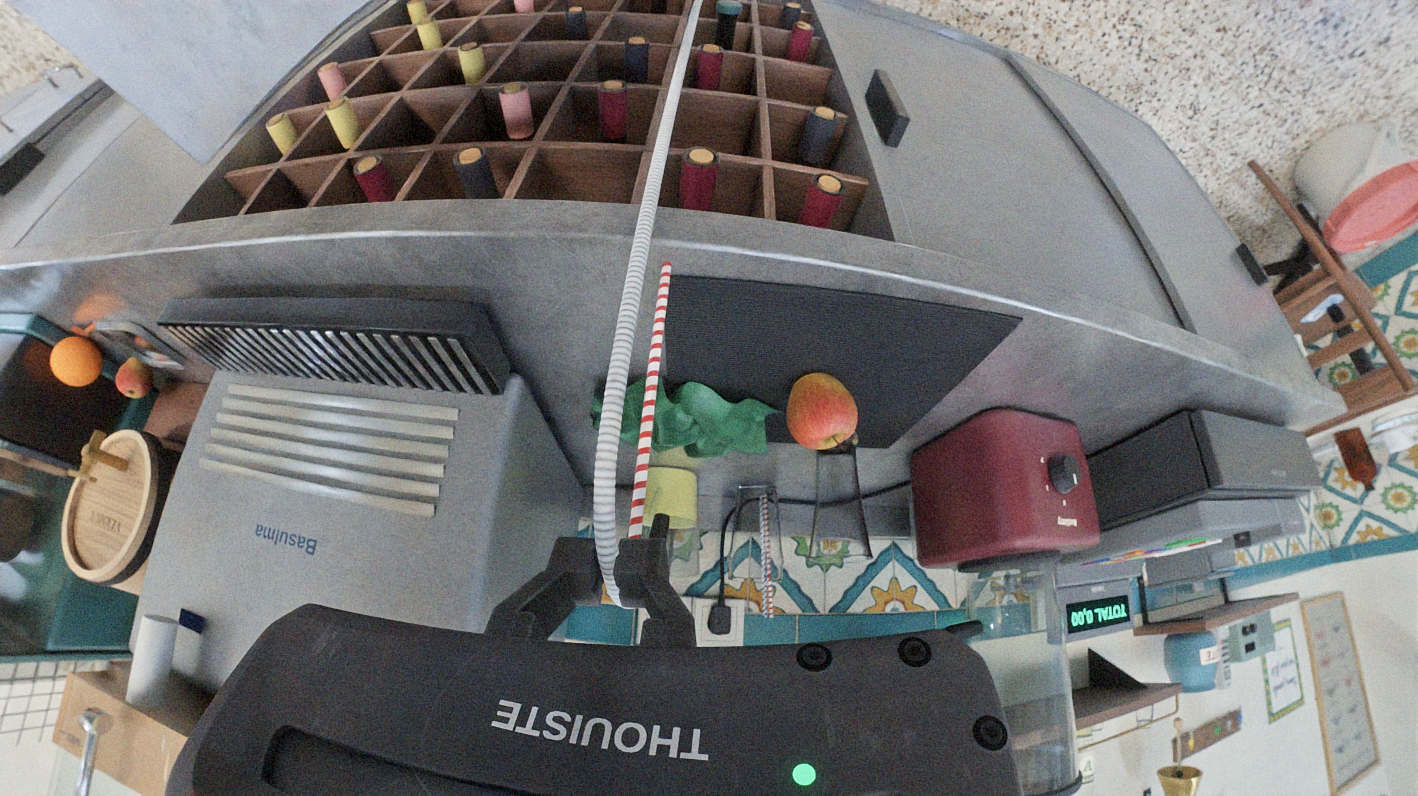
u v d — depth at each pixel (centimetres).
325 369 33.3
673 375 41.0
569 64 48.7
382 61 44.5
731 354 37.3
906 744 7.4
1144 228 42.9
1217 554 46.9
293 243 25.2
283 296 30.9
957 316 30.1
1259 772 58.2
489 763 7.3
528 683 9.0
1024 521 36.9
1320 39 40.4
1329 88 46.9
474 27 49.6
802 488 73.2
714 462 63.4
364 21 47.9
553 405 49.2
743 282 29.1
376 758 7.1
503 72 44.3
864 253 28.0
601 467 13.8
